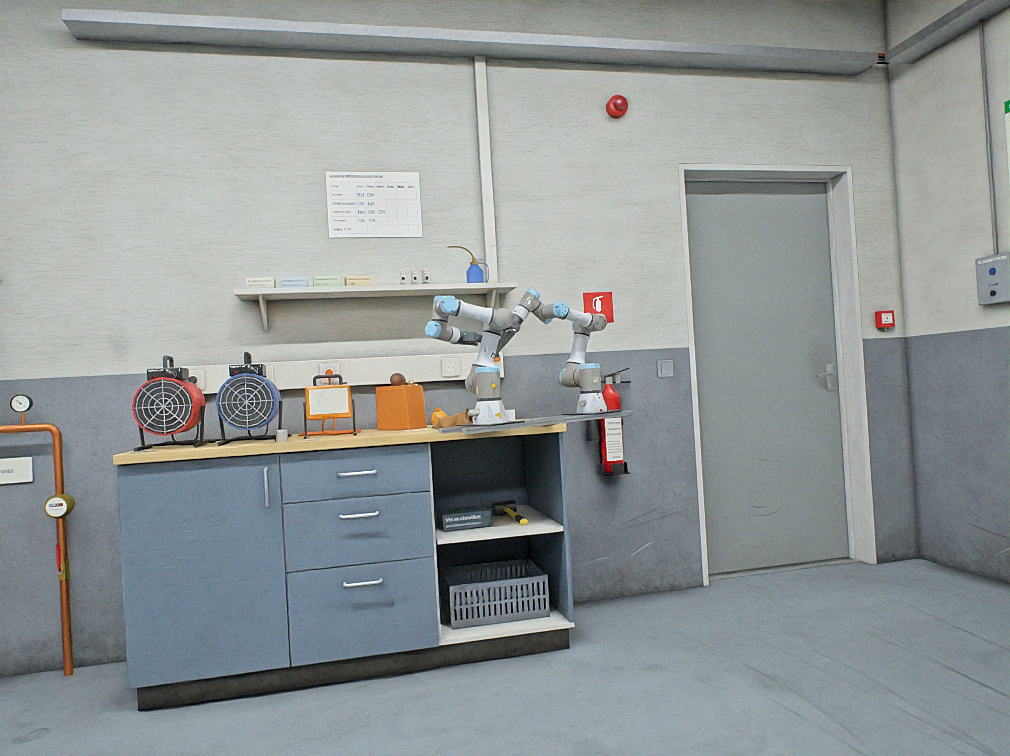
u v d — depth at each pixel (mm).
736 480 3791
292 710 2413
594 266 3476
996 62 3246
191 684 2521
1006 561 3330
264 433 3118
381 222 3250
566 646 2827
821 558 3892
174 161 3066
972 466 3484
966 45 3393
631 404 3499
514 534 2755
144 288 3028
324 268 3194
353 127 3237
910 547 3831
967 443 3505
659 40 3581
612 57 3449
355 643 2582
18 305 2921
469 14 3369
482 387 2574
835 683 2380
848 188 3803
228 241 3107
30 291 2932
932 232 3646
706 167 3622
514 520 2982
